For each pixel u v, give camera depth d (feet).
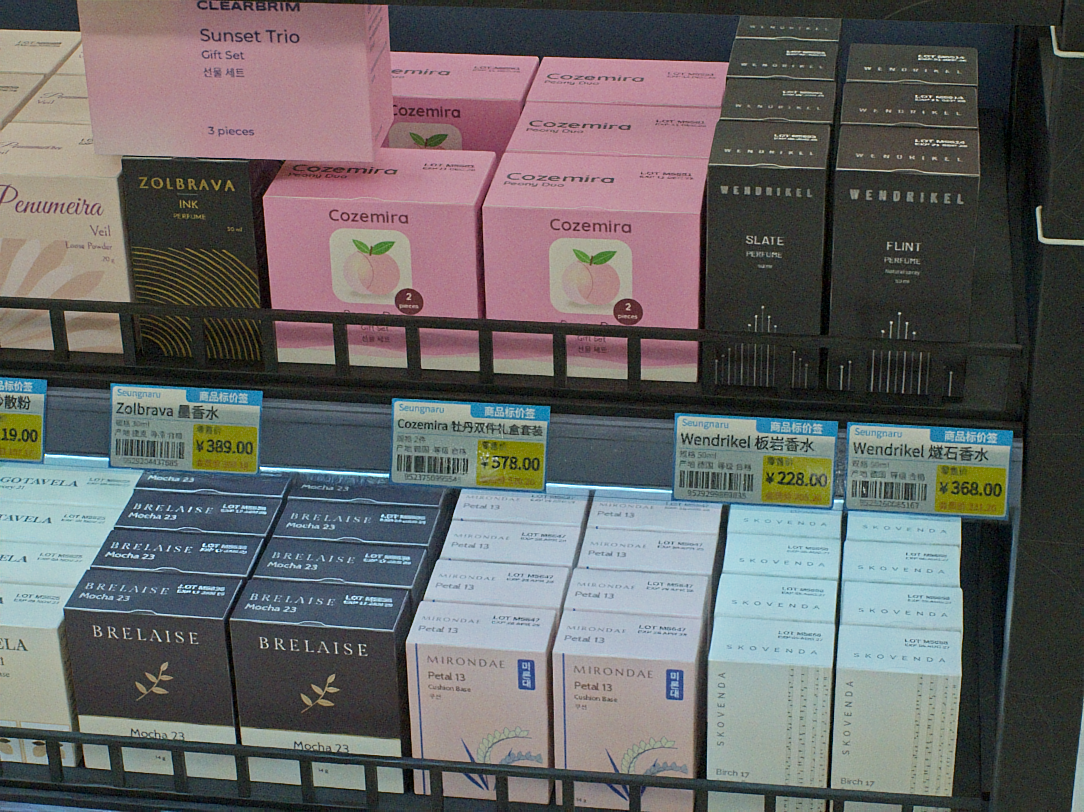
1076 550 3.352
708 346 3.322
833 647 3.676
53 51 3.885
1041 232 3.149
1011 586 3.446
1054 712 3.487
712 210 3.291
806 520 4.005
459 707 3.764
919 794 3.651
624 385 3.424
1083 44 3.000
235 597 3.811
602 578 3.870
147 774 3.921
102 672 3.836
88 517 4.110
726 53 4.405
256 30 3.271
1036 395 3.245
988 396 3.373
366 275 3.419
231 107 3.331
